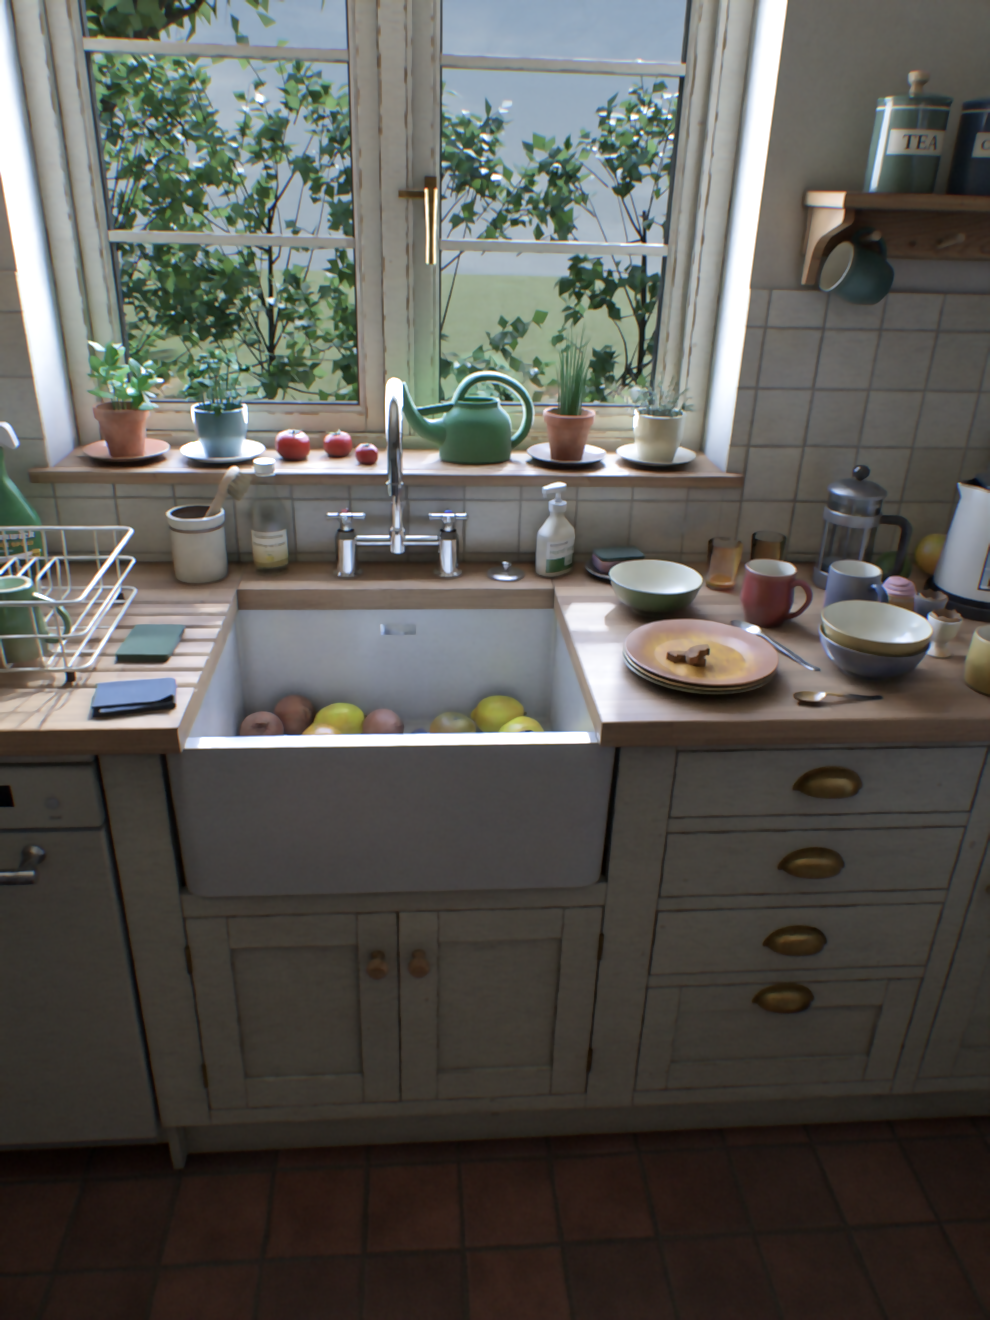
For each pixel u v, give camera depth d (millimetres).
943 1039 1676
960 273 1689
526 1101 1665
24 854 1346
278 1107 1626
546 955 1536
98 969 1456
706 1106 1777
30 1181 1672
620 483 1774
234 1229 1606
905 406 1775
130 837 1373
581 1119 1767
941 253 1653
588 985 1560
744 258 1693
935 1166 1747
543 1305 1511
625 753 1375
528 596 1736
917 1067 1702
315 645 1753
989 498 1603
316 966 1511
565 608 1652
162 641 1462
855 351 1725
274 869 1395
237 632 1726
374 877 1415
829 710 1352
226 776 1320
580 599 1690
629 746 1324
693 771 1397
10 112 1551
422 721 1830
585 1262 1573
